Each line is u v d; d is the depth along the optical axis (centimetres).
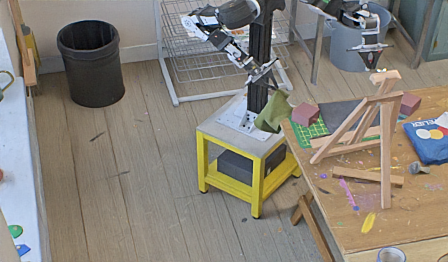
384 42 435.8
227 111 320.7
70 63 372.8
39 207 311.8
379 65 419.4
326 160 263.8
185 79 410.7
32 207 283.8
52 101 397.1
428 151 262.2
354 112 232.4
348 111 281.6
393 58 424.2
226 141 308.2
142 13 400.3
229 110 321.2
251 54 288.3
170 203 342.9
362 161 263.4
